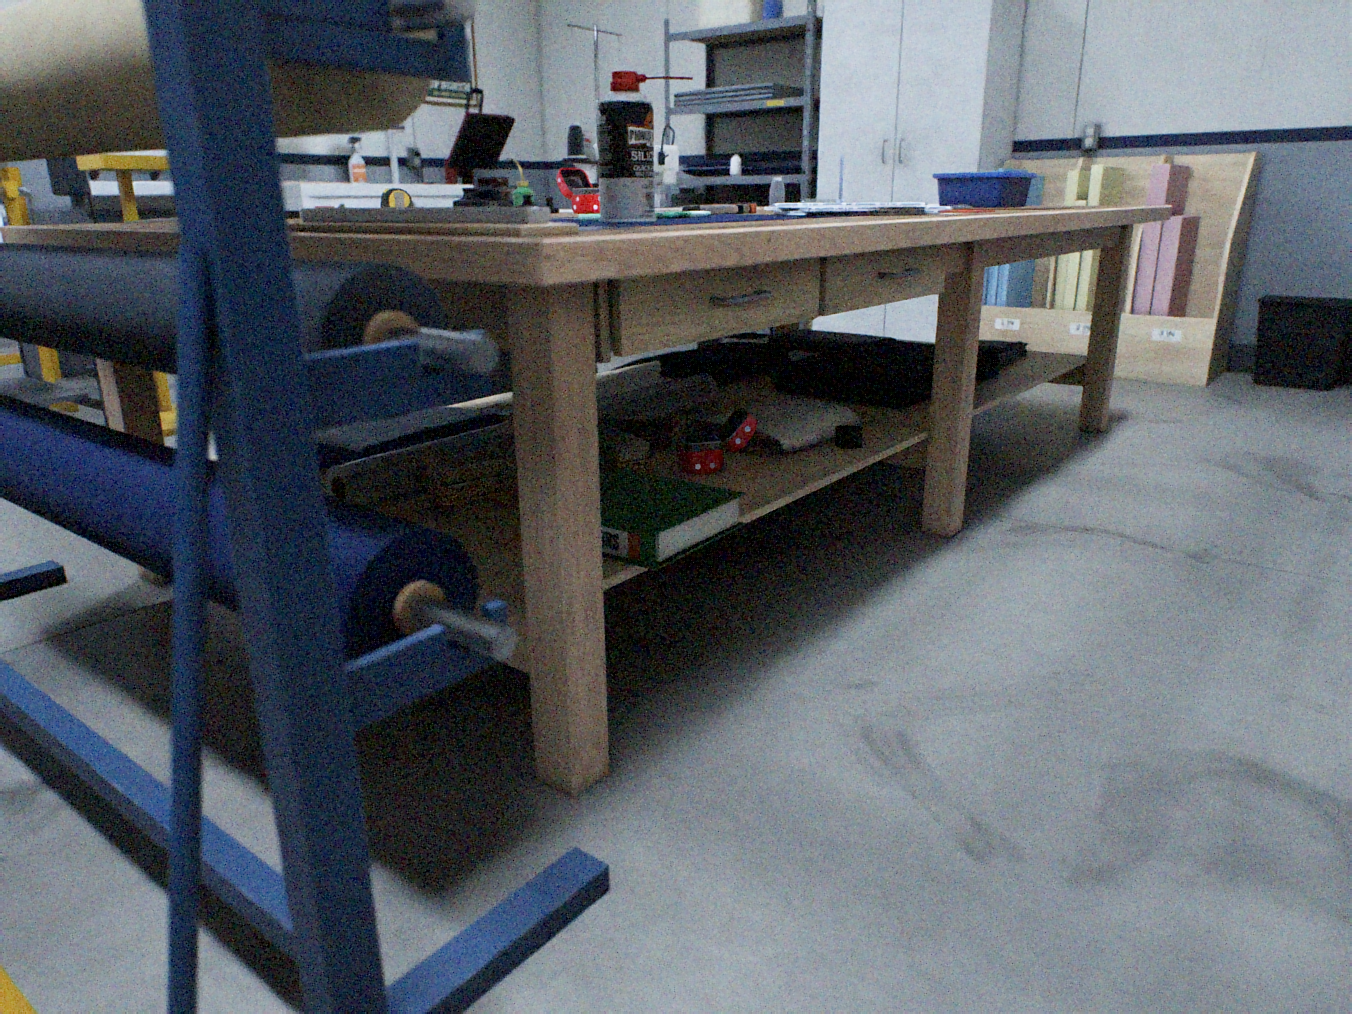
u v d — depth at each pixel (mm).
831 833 1290
